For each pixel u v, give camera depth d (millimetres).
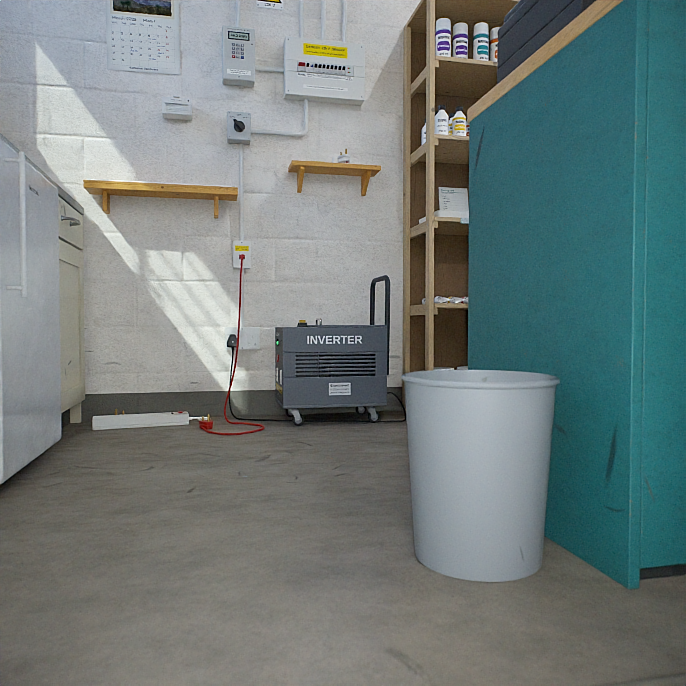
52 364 1783
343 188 2725
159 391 2575
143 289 2549
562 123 1075
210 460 1779
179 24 2550
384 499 1382
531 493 942
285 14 2648
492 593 898
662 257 909
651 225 903
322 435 2183
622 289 920
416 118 2775
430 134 2430
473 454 921
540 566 990
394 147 2773
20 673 692
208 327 2617
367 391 2418
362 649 743
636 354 901
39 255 1656
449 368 2568
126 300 2536
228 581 940
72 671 696
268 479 1561
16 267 1462
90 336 2508
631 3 896
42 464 1728
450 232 2755
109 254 2512
